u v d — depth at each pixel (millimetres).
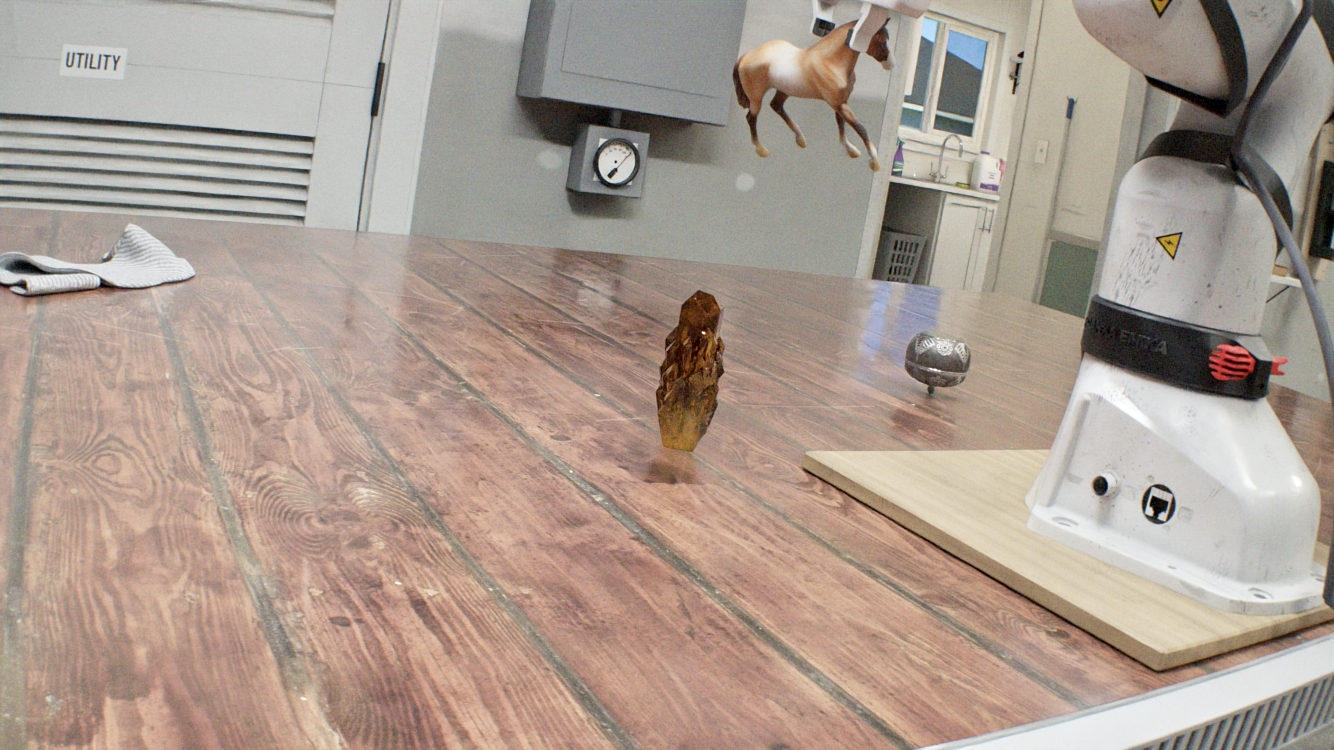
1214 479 599
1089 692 483
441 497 608
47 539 455
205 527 509
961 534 645
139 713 345
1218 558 595
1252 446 606
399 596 480
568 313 1202
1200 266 628
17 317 809
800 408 948
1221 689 503
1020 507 716
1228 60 586
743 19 2010
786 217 2298
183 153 1737
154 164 1724
